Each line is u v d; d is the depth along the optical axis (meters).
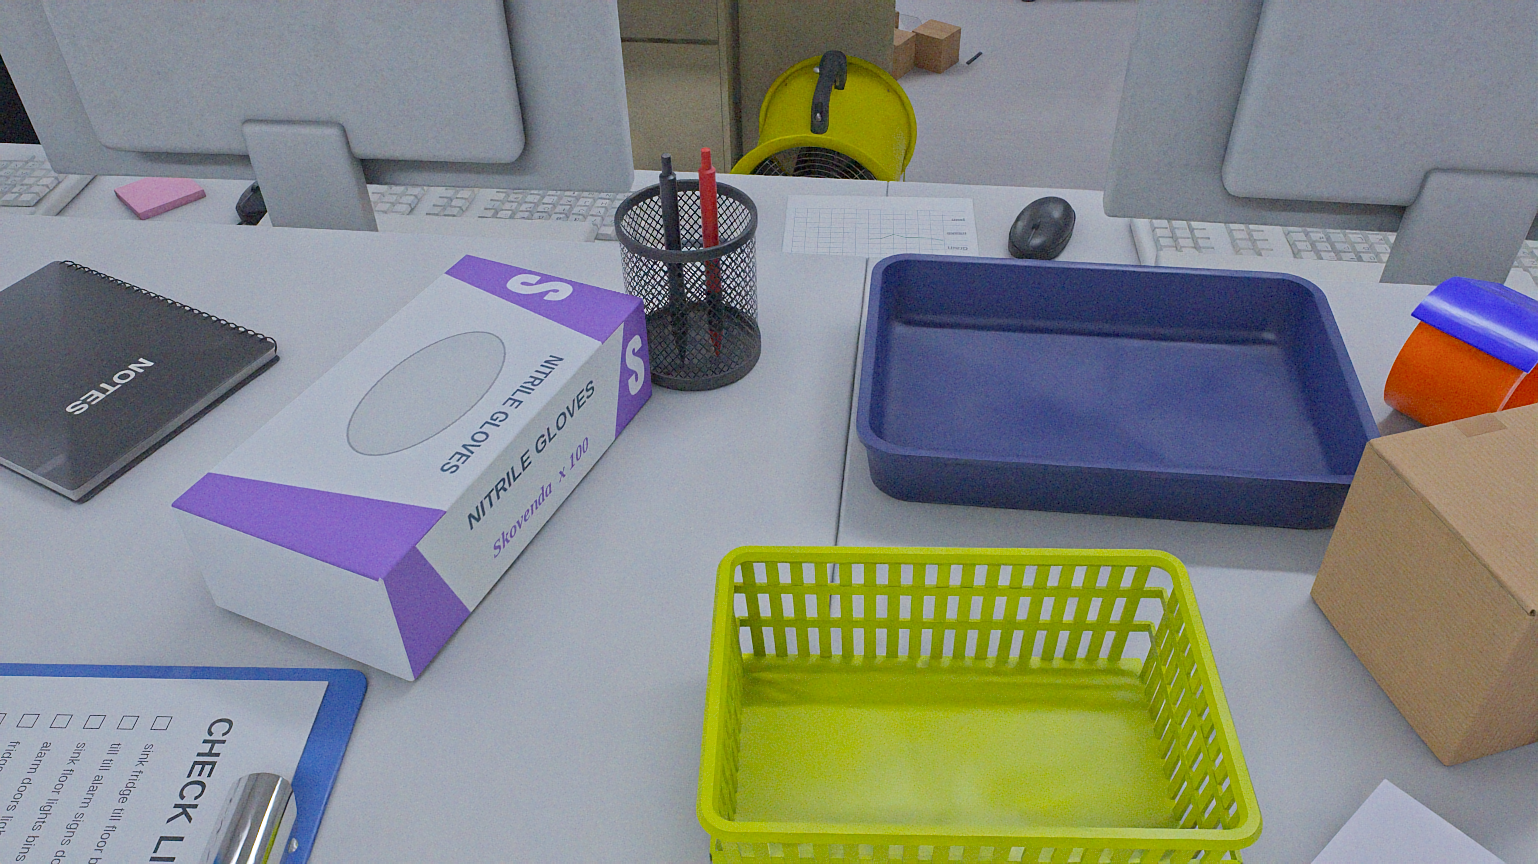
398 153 0.923
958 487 0.635
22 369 0.735
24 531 0.647
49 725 0.547
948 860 0.444
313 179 0.934
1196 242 1.260
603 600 0.605
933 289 0.761
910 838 0.429
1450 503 0.500
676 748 0.539
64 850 0.500
